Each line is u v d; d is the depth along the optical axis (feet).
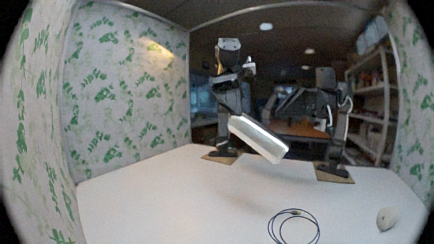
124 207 1.083
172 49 2.758
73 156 1.207
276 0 3.130
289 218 0.979
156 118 2.669
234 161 2.392
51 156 0.500
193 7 3.838
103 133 1.694
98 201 1.040
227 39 1.002
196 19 4.748
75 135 1.248
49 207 0.218
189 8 3.874
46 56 0.314
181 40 2.940
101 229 0.691
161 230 0.896
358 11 1.693
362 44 2.921
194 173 1.995
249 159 2.484
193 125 5.722
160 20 2.254
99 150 1.632
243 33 6.158
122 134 2.019
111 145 1.833
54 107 0.744
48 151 0.452
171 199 1.353
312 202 1.117
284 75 15.692
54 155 0.583
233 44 0.976
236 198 1.391
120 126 1.974
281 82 17.444
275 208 1.159
